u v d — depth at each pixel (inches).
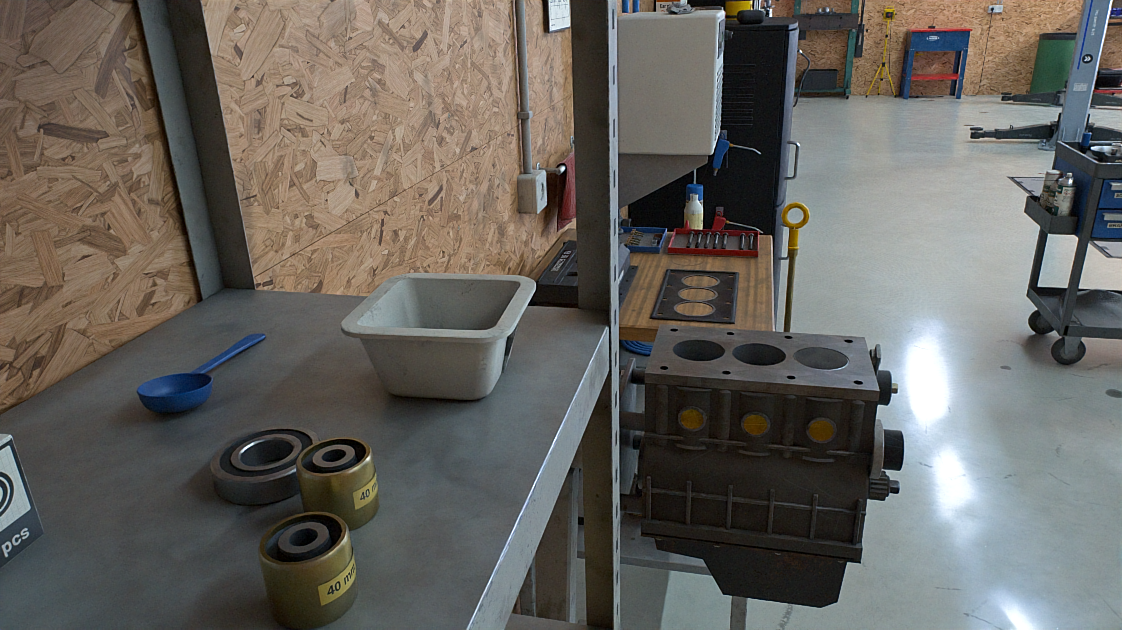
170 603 14.66
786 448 41.81
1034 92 405.86
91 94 24.42
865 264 179.05
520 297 22.13
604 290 27.11
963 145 300.59
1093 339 138.69
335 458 16.88
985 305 154.55
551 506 19.44
